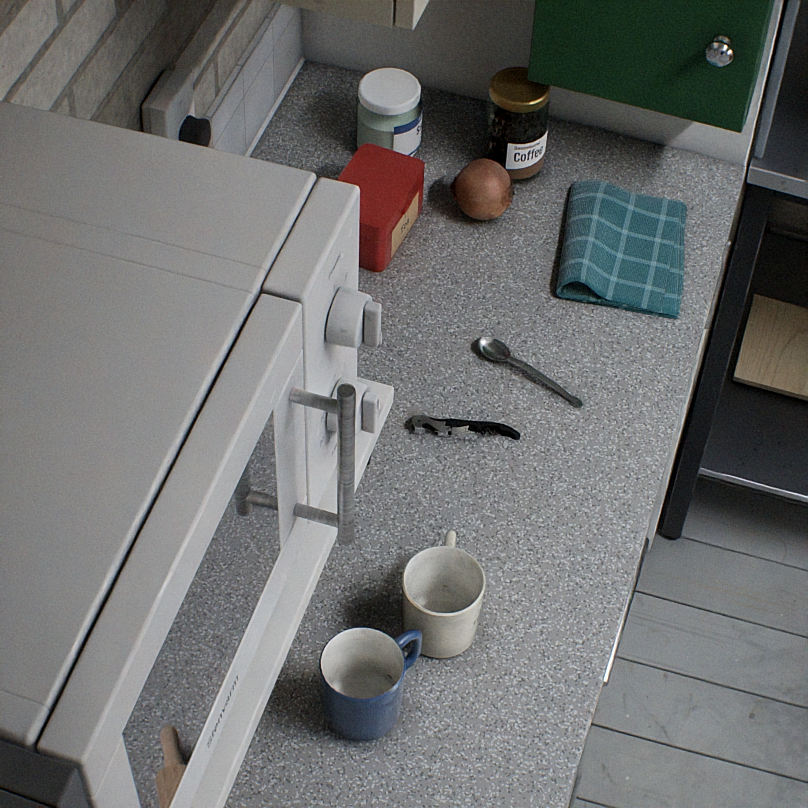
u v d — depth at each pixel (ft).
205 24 6.175
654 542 9.585
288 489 3.858
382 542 5.898
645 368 6.439
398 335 6.478
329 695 5.241
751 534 9.652
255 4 6.672
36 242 3.597
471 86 7.308
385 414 4.526
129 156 3.772
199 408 3.366
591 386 6.371
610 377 6.403
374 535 5.914
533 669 5.617
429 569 5.619
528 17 6.921
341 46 7.346
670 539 9.593
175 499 3.212
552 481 6.094
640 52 6.392
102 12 5.209
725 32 6.193
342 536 3.972
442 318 6.542
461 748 5.424
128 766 3.143
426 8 7.043
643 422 6.279
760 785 8.668
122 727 3.041
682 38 6.278
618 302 6.604
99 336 3.442
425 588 5.702
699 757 8.759
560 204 6.957
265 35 6.822
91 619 3.043
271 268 3.592
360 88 6.850
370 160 6.704
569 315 6.584
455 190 6.772
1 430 3.283
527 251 6.782
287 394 3.614
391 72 6.927
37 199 3.677
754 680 9.058
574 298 6.609
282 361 3.497
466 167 6.756
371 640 5.377
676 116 6.583
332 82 7.359
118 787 3.110
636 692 8.985
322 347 3.814
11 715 2.901
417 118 6.910
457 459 6.133
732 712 8.932
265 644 4.040
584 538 5.949
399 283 6.642
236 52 6.619
